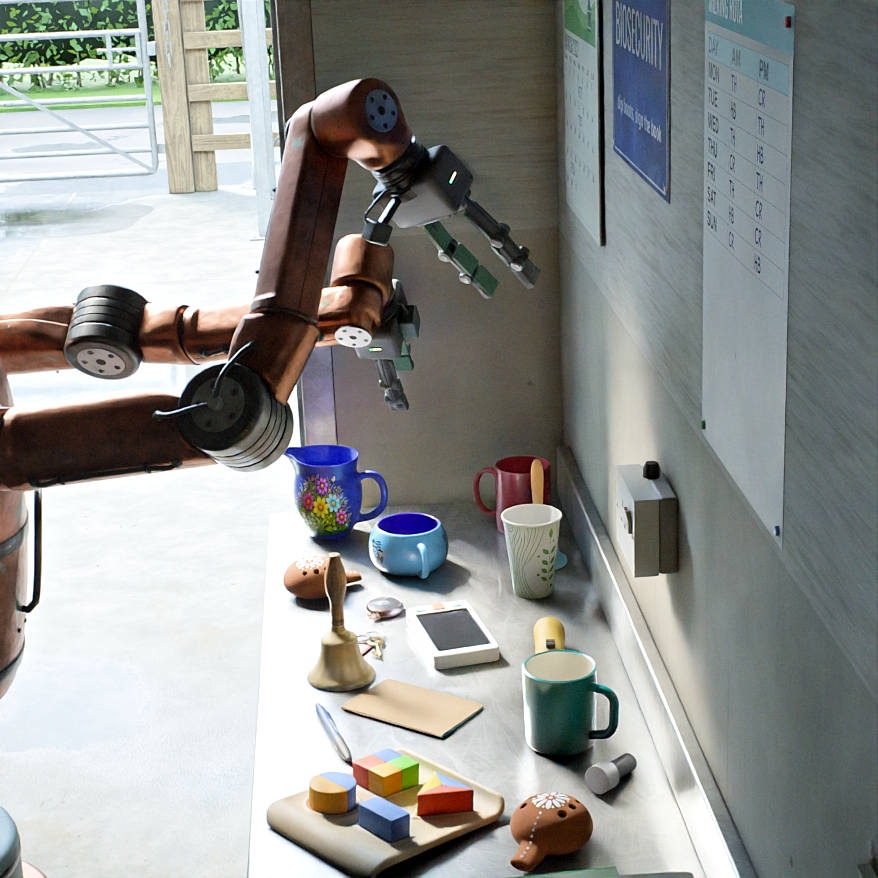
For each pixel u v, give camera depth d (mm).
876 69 1082
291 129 1979
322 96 1945
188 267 8437
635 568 1835
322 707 2035
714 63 1524
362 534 2577
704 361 1644
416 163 1955
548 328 2702
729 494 1573
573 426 2618
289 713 2047
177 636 4419
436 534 2410
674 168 1734
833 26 1167
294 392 6397
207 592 4678
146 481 5537
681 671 1860
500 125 2599
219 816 3579
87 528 5164
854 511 1187
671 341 1804
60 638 4435
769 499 1421
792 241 1305
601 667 2130
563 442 2750
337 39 2543
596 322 2321
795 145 1280
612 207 2131
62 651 4361
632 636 2048
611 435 2249
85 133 10135
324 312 2211
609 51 2084
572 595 2338
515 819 1740
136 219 9628
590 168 2241
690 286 1691
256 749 1968
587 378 2438
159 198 10204
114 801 3652
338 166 1971
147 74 10057
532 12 2551
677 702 1863
